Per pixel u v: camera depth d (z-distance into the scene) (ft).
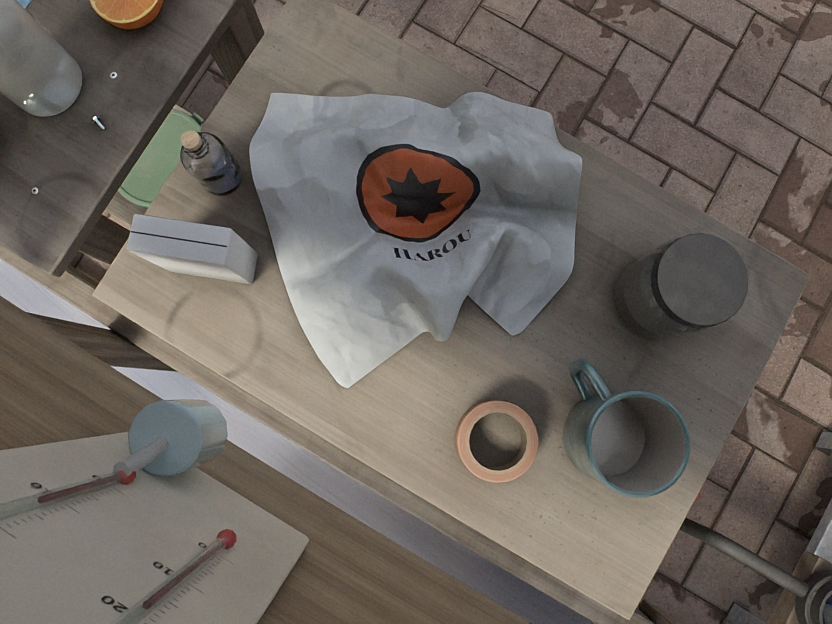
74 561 0.546
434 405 2.027
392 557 1.265
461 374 2.039
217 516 0.860
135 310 2.050
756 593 4.501
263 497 1.153
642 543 1.985
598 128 4.880
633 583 1.971
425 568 1.329
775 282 2.085
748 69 4.954
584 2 5.004
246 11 2.455
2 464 0.636
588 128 4.878
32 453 0.704
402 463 2.005
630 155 4.859
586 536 1.986
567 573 1.972
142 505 0.748
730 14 5.007
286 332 2.048
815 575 2.238
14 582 0.468
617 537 1.986
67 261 2.109
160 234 1.746
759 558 2.219
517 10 4.983
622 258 2.088
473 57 4.939
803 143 4.889
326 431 2.014
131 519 0.694
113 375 1.371
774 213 4.824
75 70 2.076
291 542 0.933
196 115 3.601
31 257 2.066
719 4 5.015
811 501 4.580
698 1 5.015
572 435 1.881
